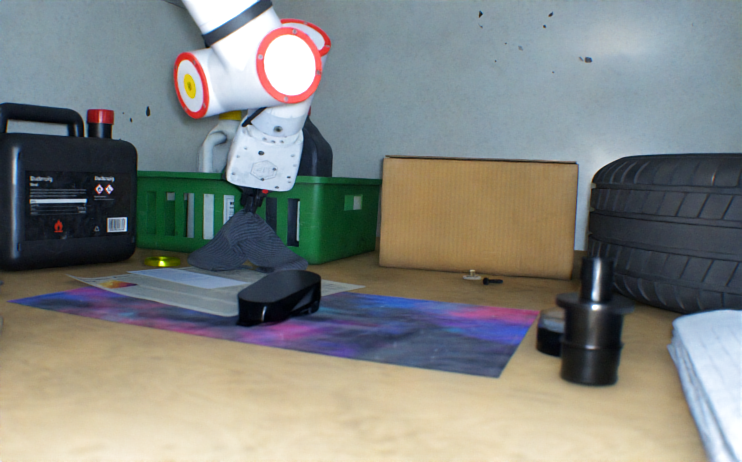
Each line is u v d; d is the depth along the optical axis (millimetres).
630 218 811
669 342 633
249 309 648
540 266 1071
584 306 480
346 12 1772
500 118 1673
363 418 411
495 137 1680
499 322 713
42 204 916
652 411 429
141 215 1265
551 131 1628
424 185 1121
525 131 1651
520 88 1649
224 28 636
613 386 487
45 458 318
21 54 1085
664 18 1488
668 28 1492
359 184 1288
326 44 814
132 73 1367
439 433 389
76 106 1223
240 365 516
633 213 811
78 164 966
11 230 881
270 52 649
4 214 878
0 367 462
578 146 1606
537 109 1638
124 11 1325
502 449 366
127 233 1057
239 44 647
